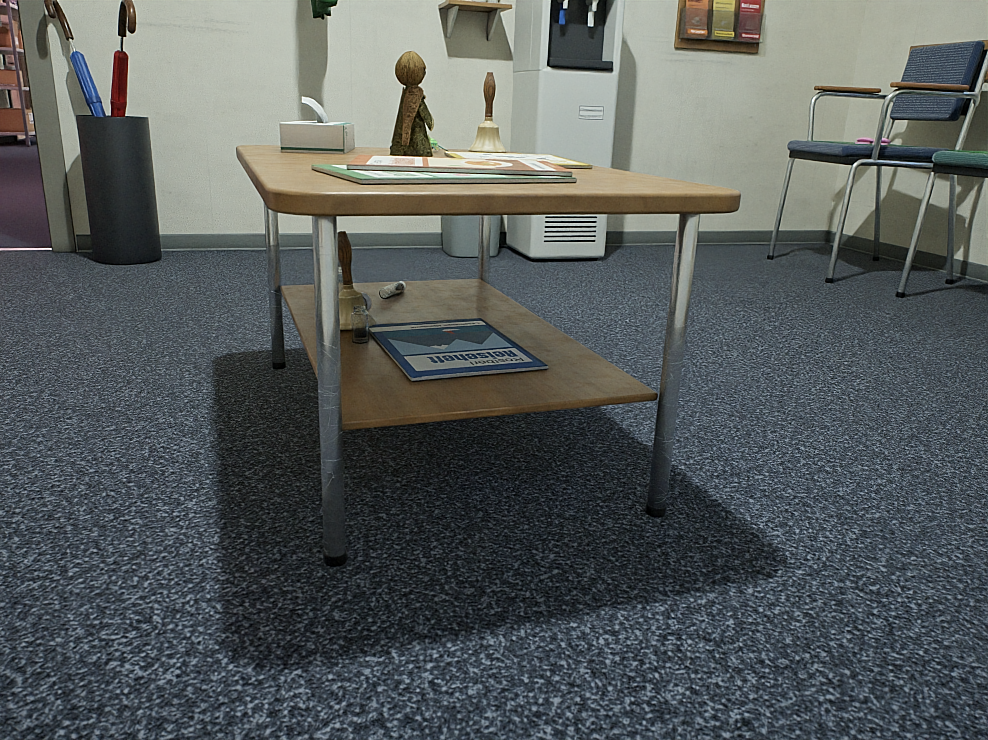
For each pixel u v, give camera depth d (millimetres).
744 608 922
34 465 1207
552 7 2808
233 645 826
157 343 1831
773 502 1182
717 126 3428
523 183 964
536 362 1174
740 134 3472
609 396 1064
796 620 904
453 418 991
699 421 1487
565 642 851
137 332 1910
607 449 1346
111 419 1390
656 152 3386
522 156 1419
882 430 1478
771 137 3520
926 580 993
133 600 893
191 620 862
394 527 1070
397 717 737
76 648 812
